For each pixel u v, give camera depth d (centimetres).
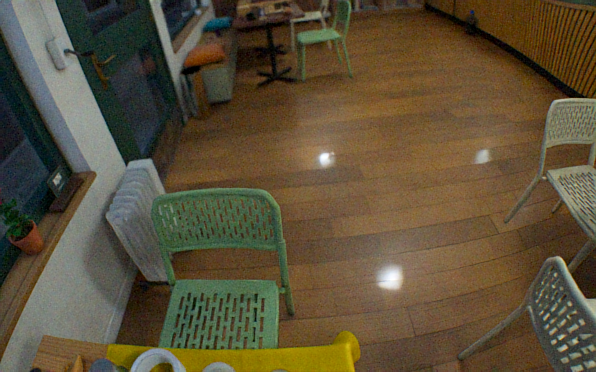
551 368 71.6
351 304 125.6
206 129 278.4
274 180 203.9
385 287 127.7
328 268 143.1
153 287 153.8
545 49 224.1
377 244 147.3
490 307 102.5
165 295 148.6
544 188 138.9
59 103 118.4
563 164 146.0
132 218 119.6
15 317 78.7
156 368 53.4
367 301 124.7
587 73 174.1
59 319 100.3
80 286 116.5
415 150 197.9
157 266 139.3
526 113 200.5
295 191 191.4
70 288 110.2
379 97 265.5
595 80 168.0
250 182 207.2
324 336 117.0
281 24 550.0
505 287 106.2
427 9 498.9
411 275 128.7
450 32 382.3
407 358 99.8
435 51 331.8
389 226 154.2
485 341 78.8
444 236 139.8
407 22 445.3
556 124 94.9
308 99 287.3
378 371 99.4
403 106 245.8
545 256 107.1
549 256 105.9
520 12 251.5
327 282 137.2
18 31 98.4
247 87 337.5
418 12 490.6
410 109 240.0
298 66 344.9
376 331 112.8
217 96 307.1
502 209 140.3
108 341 125.5
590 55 168.4
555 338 43.8
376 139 217.0
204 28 415.0
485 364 84.0
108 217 120.6
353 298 127.6
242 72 378.9
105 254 138.5
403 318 113.8
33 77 109.7
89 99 140.7
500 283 109.0
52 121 121.8
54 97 115.5
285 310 130.6
